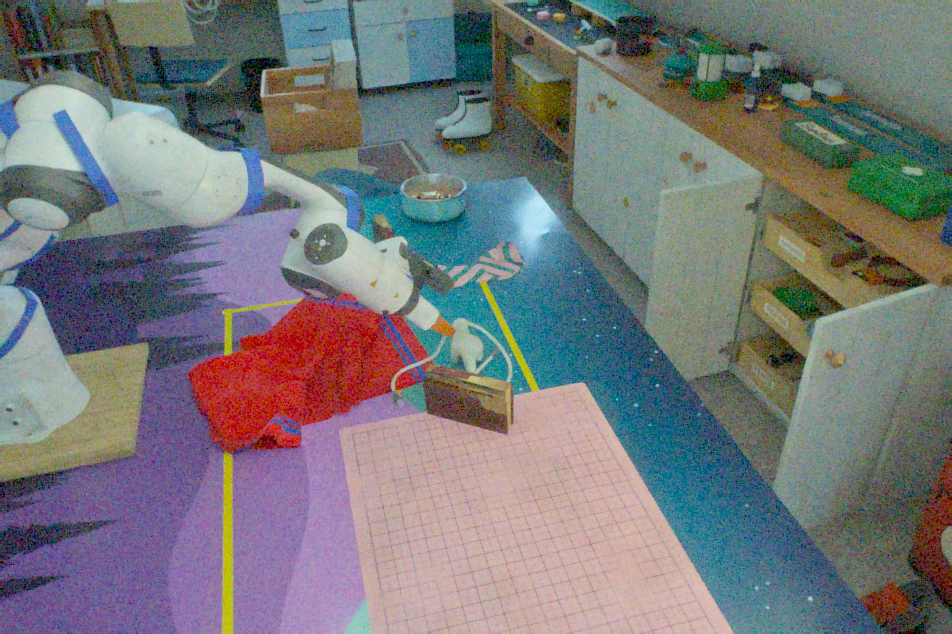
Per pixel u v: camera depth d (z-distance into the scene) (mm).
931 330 1698
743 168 2204
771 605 1031
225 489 1232
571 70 3321
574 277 1737
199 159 1018
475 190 2130
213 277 1782
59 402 1334
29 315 1251
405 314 1288
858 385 1700
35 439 1307
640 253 2929
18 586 1090
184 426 1360
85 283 1776
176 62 4222
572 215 3546
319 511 1189
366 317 1611
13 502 1222
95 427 1337
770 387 2329
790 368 2442
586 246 3302
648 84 2685
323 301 1676
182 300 1703
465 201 1995
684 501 1185
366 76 4901
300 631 1019
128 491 1235
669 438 1300
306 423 1351
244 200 1089
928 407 1855
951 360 1781
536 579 1072
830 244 2193
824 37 2452
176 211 1030
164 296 1719
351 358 1469
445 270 1773
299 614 1040
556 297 1670
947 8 1823
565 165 3986
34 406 1296
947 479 1652
